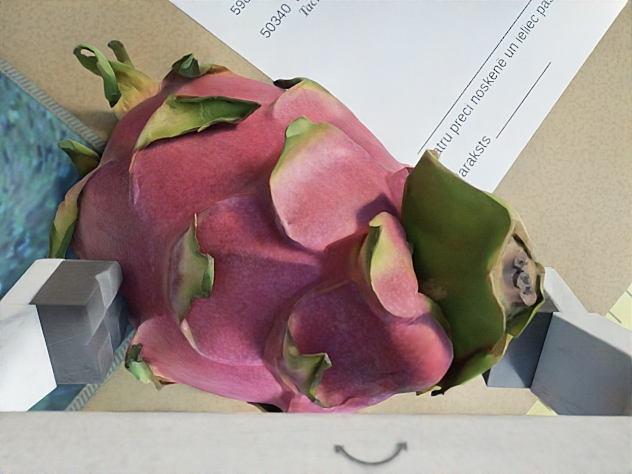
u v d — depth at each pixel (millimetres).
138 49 180
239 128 101
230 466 52
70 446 53
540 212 189
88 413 58
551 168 191
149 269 100
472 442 55
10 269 166
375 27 189
